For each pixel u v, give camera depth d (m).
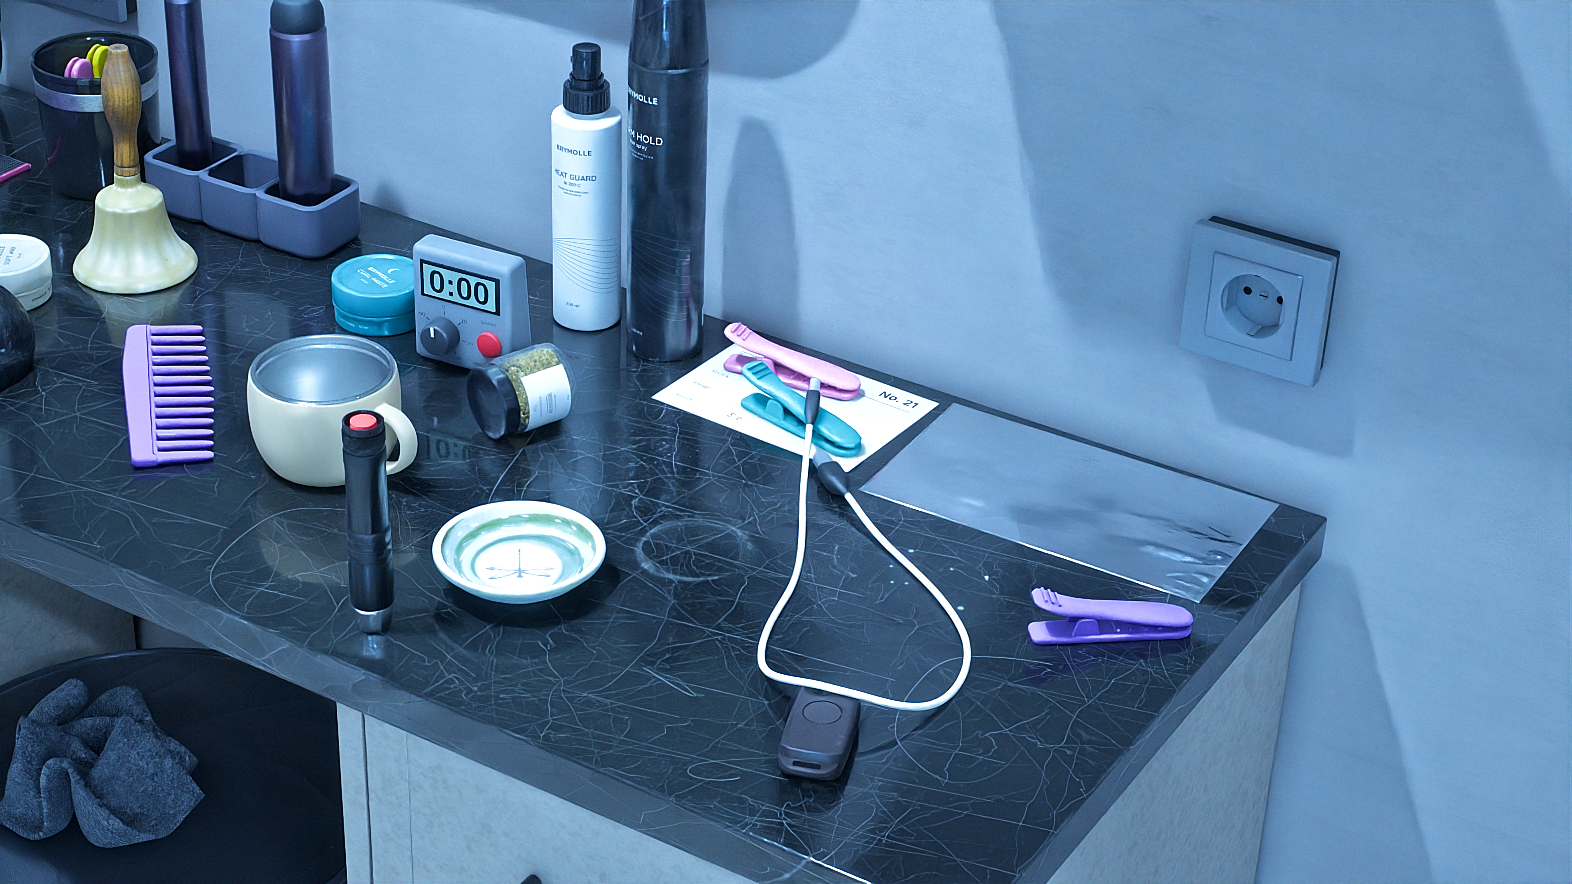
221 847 1.814
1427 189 1.522
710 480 1.641
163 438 1.652
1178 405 1.672
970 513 1.619
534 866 1.487
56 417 1.676
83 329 1.773
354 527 1.457
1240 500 1.643
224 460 1.640
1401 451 1.602
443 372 1.742
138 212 1.809
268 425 1.592
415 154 1.923
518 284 1.704
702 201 1.721
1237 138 1.572
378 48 1.898
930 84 1.668
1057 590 1.552
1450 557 1.615
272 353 1.632
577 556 1.545
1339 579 1.663
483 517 1.561
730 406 1.717
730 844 1.366
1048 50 1.613
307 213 1.846
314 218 1.849
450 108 1.886
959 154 1.678
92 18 2.040
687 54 1.658
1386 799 1.715
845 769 1.403
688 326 1.756
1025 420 1.716
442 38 1.863
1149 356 1.668
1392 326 1.570
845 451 1.665
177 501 1.599
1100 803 1.412
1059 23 1.602
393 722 1.466
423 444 1.664
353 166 1.960
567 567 1.537
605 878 1.460
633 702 1.446
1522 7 1.448
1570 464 1.547
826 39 1.694
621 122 1.739
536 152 1.862
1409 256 1.545
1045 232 1.669
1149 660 1.496
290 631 1.490
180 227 1.904
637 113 1.682
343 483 1.616
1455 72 1.483
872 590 1.545
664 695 1.452
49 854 1.800
